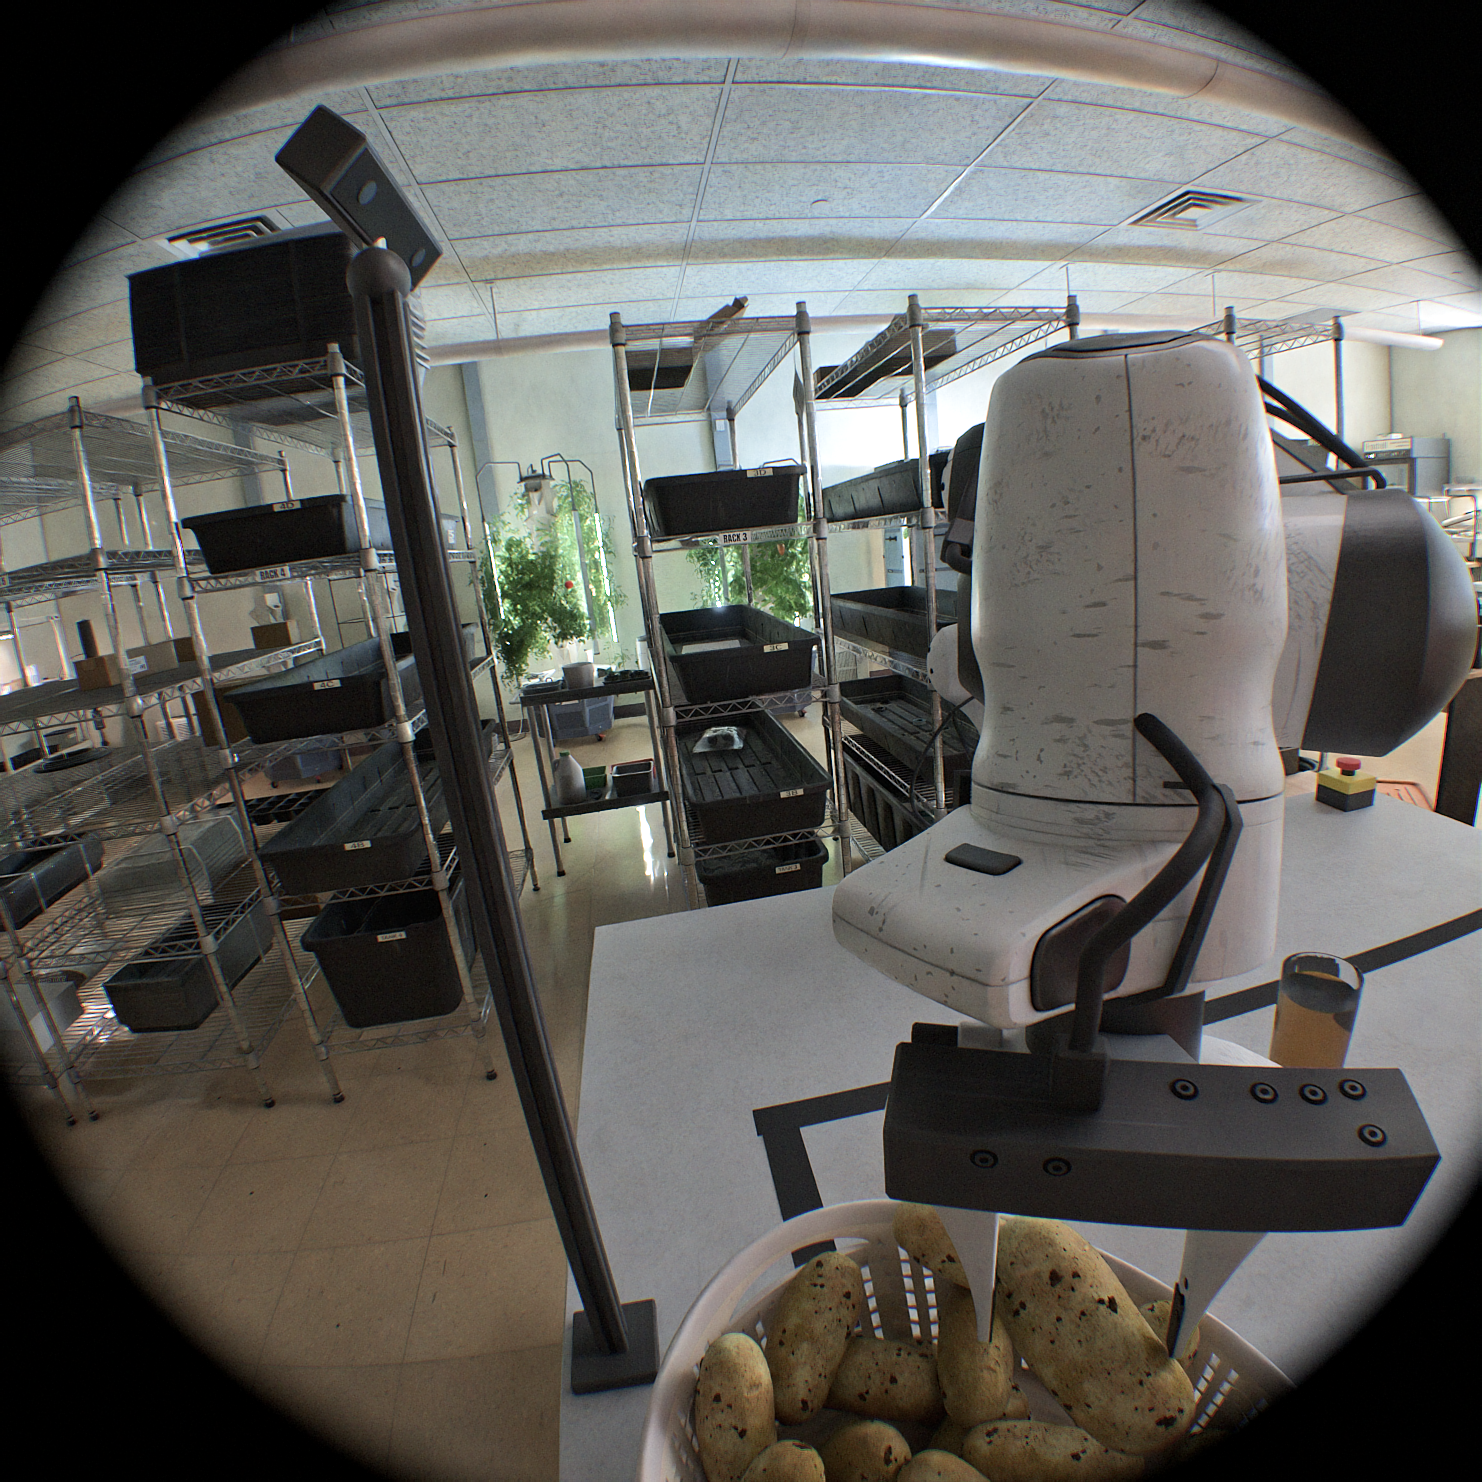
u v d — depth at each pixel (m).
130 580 2.394
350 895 2.125
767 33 1.533
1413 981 0.725
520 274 3.882
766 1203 0.585
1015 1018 0.153
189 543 5.211
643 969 0.952
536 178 2.836
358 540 1.687
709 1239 0.555
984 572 0.207
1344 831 1.092
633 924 1.071
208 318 1.438
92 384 4.097
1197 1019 0.200
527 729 6.043
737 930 1.025
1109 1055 0.153
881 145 2.864
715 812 1.880
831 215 3.568
